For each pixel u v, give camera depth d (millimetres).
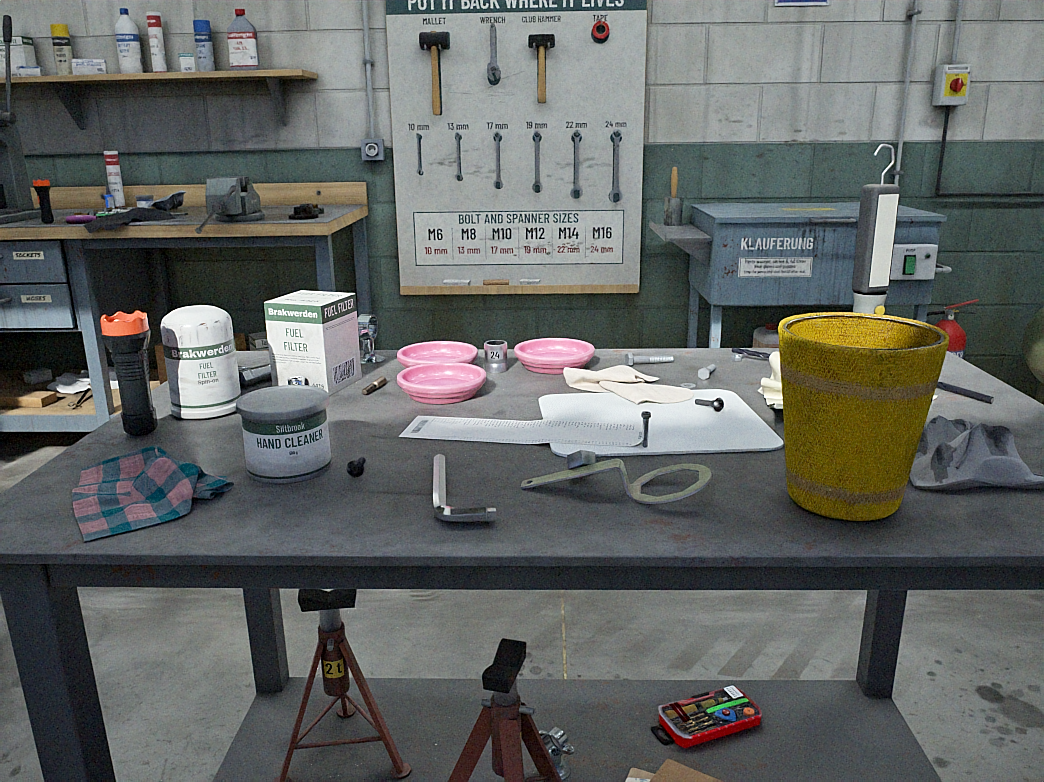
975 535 762
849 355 724
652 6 3268
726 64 3323
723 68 3328
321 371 1181
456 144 3390
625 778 1328
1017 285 3549
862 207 1213
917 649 1996
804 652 1993
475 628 2111
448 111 3387
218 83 3402
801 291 3025
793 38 3287
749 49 3304
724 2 3256
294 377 1192
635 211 3484
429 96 3372
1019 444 976
